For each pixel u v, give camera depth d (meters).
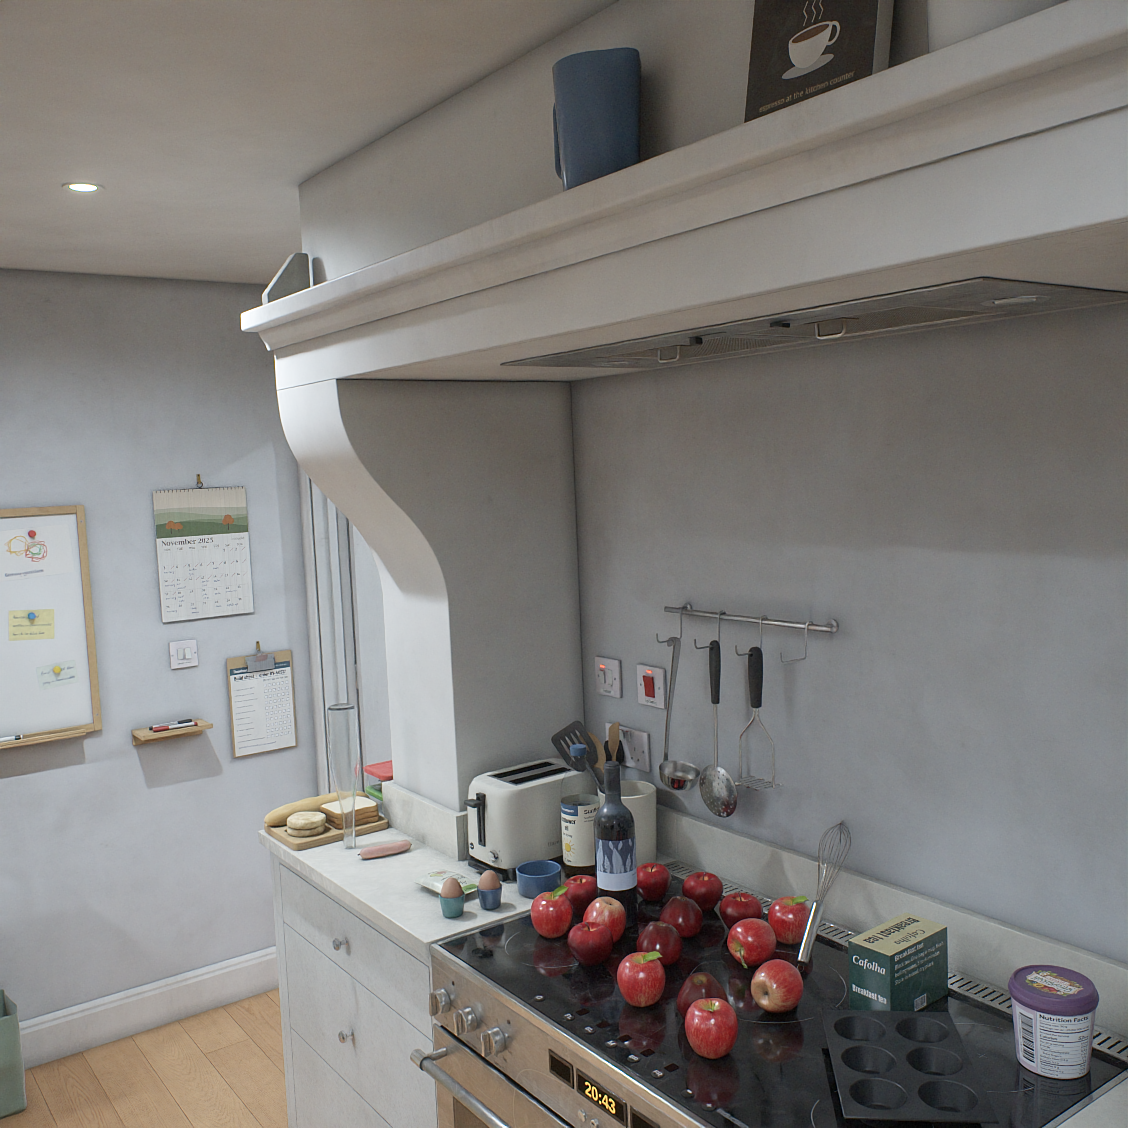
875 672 1.903
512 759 2.486
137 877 3.555
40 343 3.311
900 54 1.181
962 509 1.738
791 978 1.674
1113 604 1.556
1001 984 1.733
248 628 3.729
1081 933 1.638
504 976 1.855
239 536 3.685
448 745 2.422
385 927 2.123
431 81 1.826
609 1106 1.579
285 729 3.812
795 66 1.233
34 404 3.309
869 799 1.938
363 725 3.880
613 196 1.367
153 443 3.517
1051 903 1.673
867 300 1.345
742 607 2.150
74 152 2.135
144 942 3.578
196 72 1.741
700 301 1.345
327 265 2.362
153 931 3.593
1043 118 0.968
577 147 1.449
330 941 2.416
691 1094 1.486
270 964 3.815
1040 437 1.622
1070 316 1.570
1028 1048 1.507
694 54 1.428
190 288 3.561
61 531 3.358
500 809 2.255
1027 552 1.655
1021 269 1.182
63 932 3.431
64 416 3.360
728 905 1.965
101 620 3.451
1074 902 1.643
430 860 2.405
